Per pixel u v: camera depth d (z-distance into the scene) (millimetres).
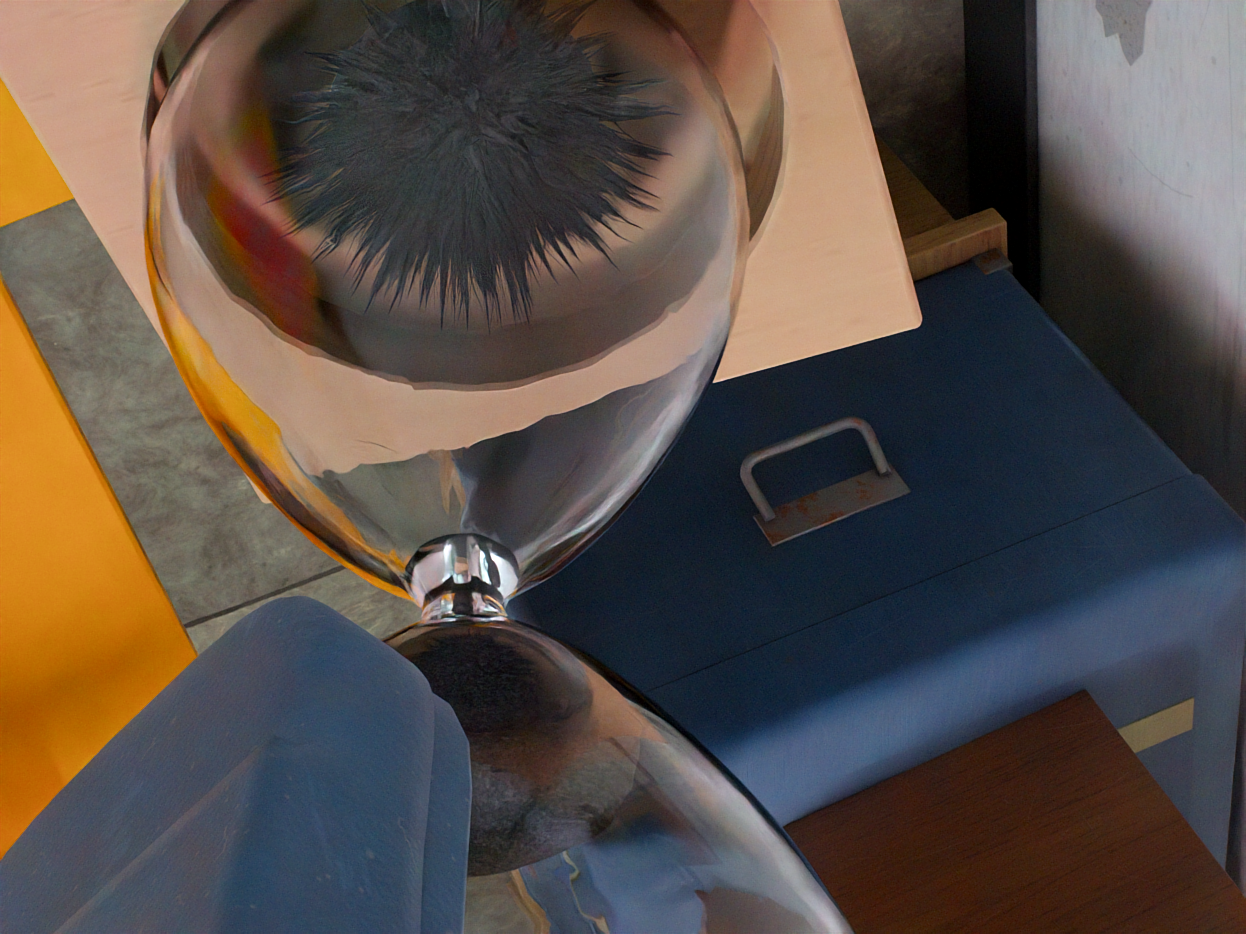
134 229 227
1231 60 1378
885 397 1507
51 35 210
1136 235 1595
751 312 242
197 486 1723
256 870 98
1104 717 1360
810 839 1338
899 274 240
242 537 1773
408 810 108
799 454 1479
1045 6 1600
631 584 1414
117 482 1691
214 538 1762
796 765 1322
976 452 1457
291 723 111
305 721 110
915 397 1503
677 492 1469
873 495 1439
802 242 236
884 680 1329
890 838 1328
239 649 122
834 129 225
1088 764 1338
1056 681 1364
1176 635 1381
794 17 215
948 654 1337
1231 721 1476
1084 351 1759
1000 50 1672
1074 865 1290
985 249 1603
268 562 1800
